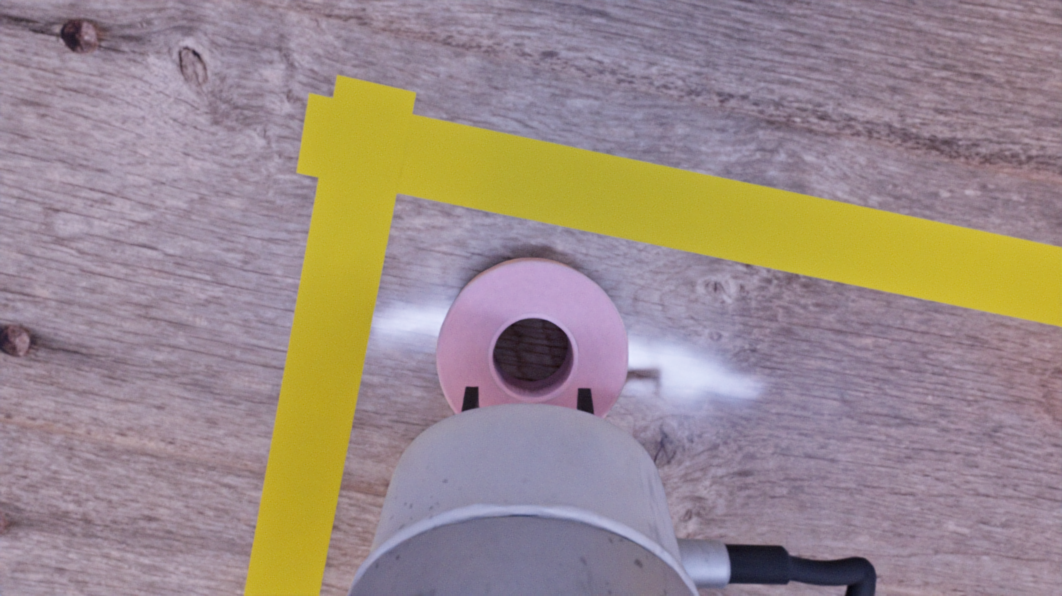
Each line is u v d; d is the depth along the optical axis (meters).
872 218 0.249
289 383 0.254
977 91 0.245
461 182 0.246
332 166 0.245
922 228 0.250
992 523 0.264
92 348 0.252
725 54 0.242
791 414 0.258
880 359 0.256
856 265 0.251
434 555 0.115
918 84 0.244
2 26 0.238
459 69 0.242
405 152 0.245
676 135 0.245
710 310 0.253
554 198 0.247
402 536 0.125
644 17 0.240
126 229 0.247
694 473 0.261
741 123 0.245
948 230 0.250
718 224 0.249
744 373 0.256
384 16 0.239
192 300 0.250
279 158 0.245
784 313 0.254
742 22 0.241
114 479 0.258
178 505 0.260
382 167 0.245
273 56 0.240
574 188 0.247
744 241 0.250
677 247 0.250
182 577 0.263
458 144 0.245
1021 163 0.248
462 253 0.250
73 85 0.241
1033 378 0.258
